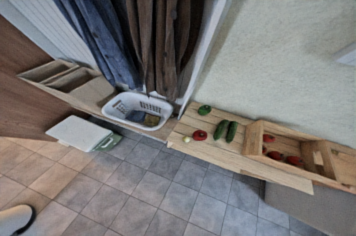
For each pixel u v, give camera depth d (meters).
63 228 0.833
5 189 0.930
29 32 0.573
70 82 0.678
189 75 0.509
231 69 0.418
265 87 0.438
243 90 0.493
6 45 0.616
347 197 0.629
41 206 0.891
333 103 0.398
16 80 0.703
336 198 0.662
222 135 0.587
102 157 1.139
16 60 0.670
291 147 0.574
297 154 0.554
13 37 0.626
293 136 0.572
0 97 0.673
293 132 0.538
